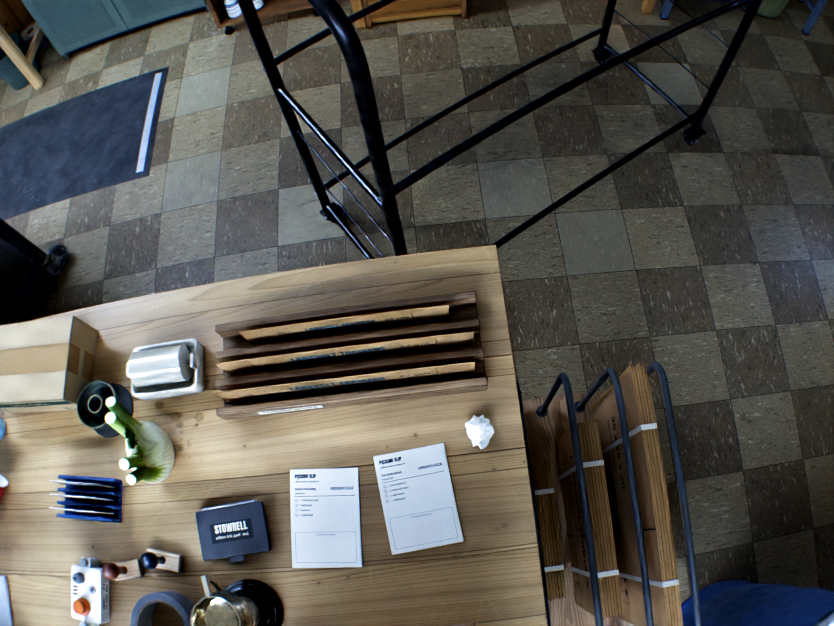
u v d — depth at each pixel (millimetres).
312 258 1974
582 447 1464
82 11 1986
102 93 2183
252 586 858
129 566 867
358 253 1975
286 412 936
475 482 915
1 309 1750
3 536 890
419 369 890
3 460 923
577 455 1315
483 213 2004
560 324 1915
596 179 1794
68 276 1981
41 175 2094
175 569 867
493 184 2030
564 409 1814
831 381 1867
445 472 916
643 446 1326
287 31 2224
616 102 2115
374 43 2192
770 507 1778
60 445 929
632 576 1503
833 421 1836
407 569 886
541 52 2173
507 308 1928
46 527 896
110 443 930
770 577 1727
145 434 860
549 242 1979
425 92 2126
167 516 903
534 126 2086
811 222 2004
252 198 2031
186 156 2084
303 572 885
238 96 2145
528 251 1971
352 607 874
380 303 936
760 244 1980
